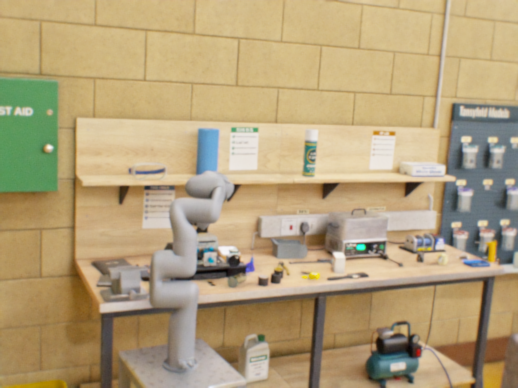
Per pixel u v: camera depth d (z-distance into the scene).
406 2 3.459
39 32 2.738
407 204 3.684
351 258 3.256
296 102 3.297
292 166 3.331
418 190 3.698
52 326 2.988
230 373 2.298
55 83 2.654
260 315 3.440
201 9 3.004
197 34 3.021
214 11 3.032
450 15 3.599
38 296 2.936
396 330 3.849
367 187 3.548
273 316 3.475
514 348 2.680
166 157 3.043
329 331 3.648
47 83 2.641
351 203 3.524
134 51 2.912
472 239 3.932
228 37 3.087
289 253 3.176
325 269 3.038
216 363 2.370
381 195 3.597
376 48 3.435
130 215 3.022
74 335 3.039
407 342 3.253
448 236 3.848
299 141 3.321
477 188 3.874
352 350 3.648
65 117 2.841
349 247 3.204
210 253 2.775
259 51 3.162
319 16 3.261
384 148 3.547
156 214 3.074
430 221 3.712
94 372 3.113
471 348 4.108
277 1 3.153
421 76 3.587
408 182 3.625
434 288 3.916
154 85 2.978
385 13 3.418
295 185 3.359
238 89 3.153
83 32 2.807
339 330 3.675
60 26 2.764
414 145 3.628
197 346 2.507
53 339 3.001
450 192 3.793
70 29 2.783
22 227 2.851
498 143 3.877
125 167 2.971
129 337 3.155
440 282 3.155
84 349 3.071
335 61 3.346
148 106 2.985
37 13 2.717
